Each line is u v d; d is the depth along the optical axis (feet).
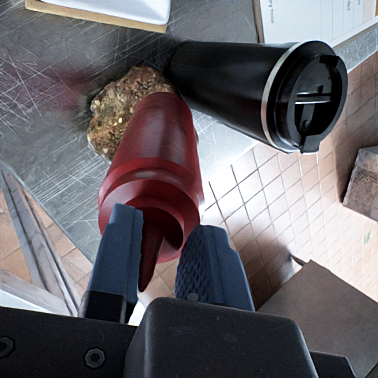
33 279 1.761
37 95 1.010
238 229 6.670
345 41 1.713
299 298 7.198
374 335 6.194
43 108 1.033
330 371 0.281
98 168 1.217
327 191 8.098
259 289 8.076
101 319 0.263
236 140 1.560
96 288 0.289
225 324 0.192
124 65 1.124
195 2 1.180
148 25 0.999
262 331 0.197
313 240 8.668
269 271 8.006
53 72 1.010
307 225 8.192
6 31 0.905
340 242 9.660
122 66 1.122
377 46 1.905
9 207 2.432
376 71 7.263
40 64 0.982
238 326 0.194
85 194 1.229
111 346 0.231
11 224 4.058
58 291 1.604
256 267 7.607
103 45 1.061
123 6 0.917
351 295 6.871
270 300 7.389
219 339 0.182
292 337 0.202
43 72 0.995
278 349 0.191
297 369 0.185
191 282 0.415
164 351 0.166
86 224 1.280
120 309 0.276
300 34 1.508
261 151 6.145
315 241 8.753
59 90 1.039
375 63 7.123
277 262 8.055
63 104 1.062
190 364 0.165
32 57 0.964
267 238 7.393
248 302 0.340
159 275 5.898
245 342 0.187
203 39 1.255
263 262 7.703
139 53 1.137
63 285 1.664
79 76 1.056
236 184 6.106
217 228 0.427
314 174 7.464
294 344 0.198
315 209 8.096
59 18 0.964
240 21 1.317
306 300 7.114
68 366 0.211
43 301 1.368
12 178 2.733
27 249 1.968
